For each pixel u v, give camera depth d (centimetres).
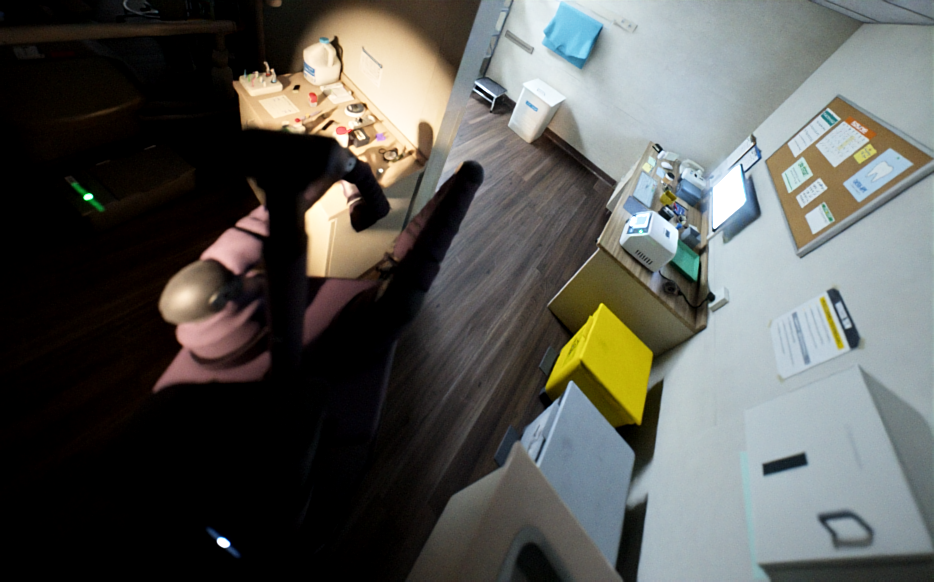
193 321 55.6
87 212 131.7
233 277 59.8
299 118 136.2
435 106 131.1
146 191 144.8
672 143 283.0
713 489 87.7
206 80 233.4
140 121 171.6
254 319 63.4
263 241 65.0
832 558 50.0
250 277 68.8
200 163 182.2
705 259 174.7
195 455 36.9
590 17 291.9
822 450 60.6
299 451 40.1
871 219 99.9
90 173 146.6
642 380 131.0
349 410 64.4
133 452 35.5
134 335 119.9
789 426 68.6
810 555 52.5
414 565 96.9
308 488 55.4
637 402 123.4
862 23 199.0
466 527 79.5
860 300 86.1
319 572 96.0
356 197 110.5
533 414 147.8
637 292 154.1
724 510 81.5
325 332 72.9
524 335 174.9
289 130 31.8
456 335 161.9
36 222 134.8
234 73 250.1
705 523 83.6
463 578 59.8
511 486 72.0
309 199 75.4
